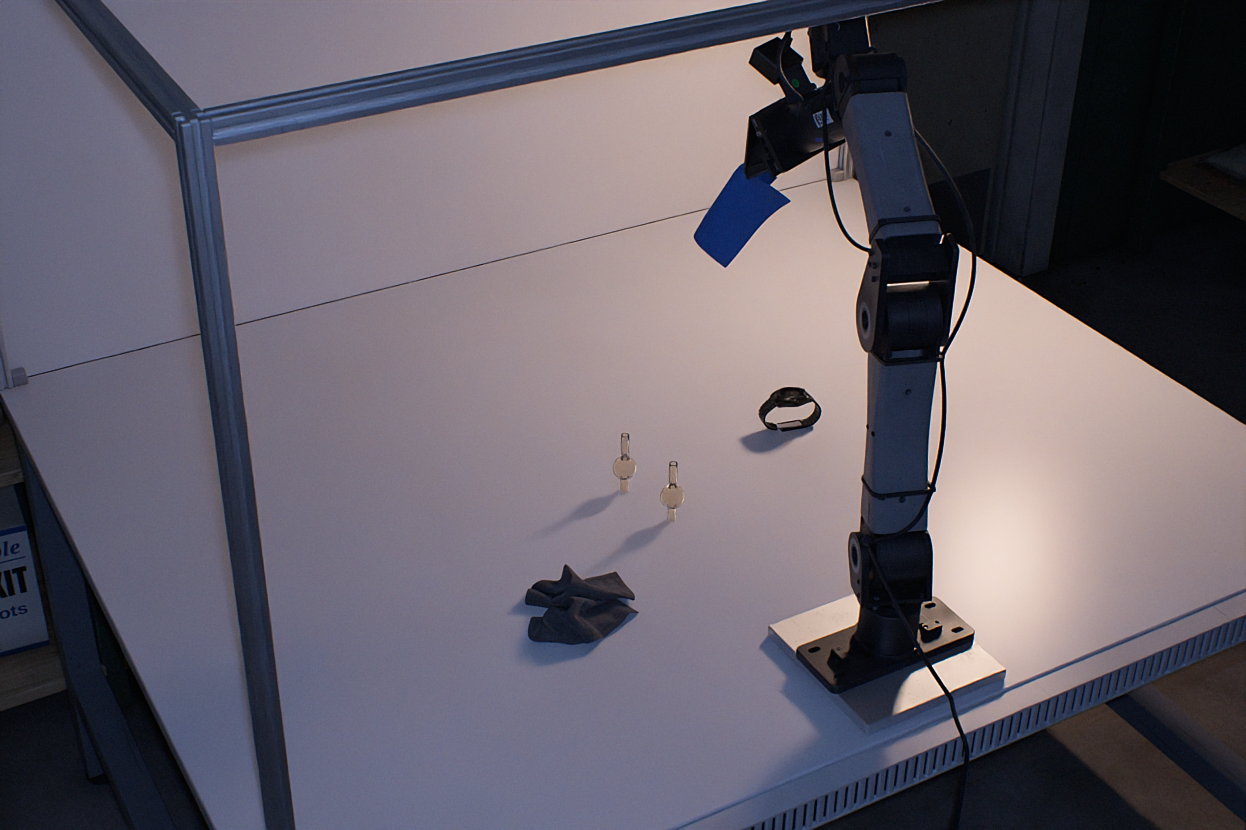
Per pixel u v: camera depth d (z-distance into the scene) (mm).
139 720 2819
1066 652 1899
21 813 2644
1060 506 2130
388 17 2393
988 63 3916
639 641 1911
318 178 2456
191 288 2438
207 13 2263
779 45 1882
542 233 2692
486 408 2314
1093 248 4227
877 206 1700
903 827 2627
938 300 1709
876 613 1830
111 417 2292
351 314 2529
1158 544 2065
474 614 1950
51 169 2258
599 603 1940
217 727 1793
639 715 1811
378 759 1754
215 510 2116
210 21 2271
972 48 3870
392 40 2412
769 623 1938
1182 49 3954
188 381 2370
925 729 1799
